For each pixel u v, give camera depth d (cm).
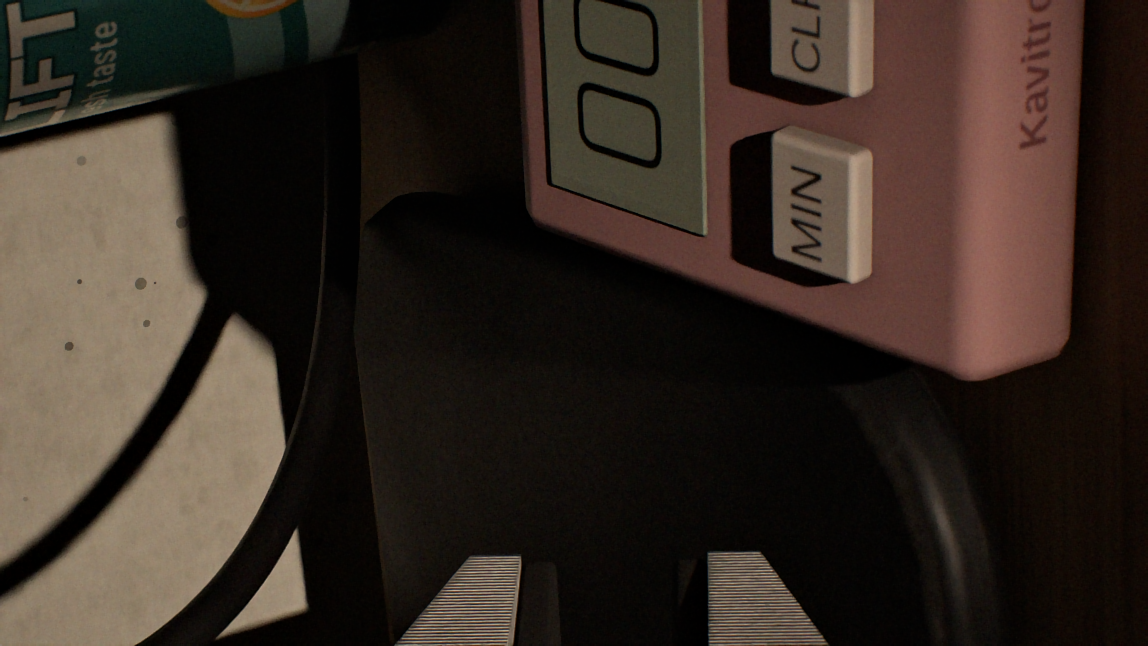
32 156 45.1
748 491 32.6
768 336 31.3
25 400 46.4
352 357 49.1
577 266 35.6
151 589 48.7
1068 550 29.0
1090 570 28.7
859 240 27.3
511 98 38.9
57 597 47.9
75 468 47.3
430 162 42.2
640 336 34.2
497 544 40.3
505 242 37.5
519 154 39.1
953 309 26.9
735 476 32.8
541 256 36.5
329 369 39.2
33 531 47.3
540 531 38.7
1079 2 25.9
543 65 30.6
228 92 46.4
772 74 27.4
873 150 27.0
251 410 48.5
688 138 29.0
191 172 46.5
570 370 36.4
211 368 47.9
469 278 38.7
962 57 25.7
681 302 33.1
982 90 25.8
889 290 27.5
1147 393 27.0
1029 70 25.9
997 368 27.2
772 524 32.2
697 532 34.1
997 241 26.5
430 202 40.2
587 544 37.3
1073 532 28.8
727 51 28.2
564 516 37.8
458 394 40.2
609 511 36.4
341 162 42.0
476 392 39.5
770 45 27.3
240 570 35.5
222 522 48.9
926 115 26.3
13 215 45.3
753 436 32.1
